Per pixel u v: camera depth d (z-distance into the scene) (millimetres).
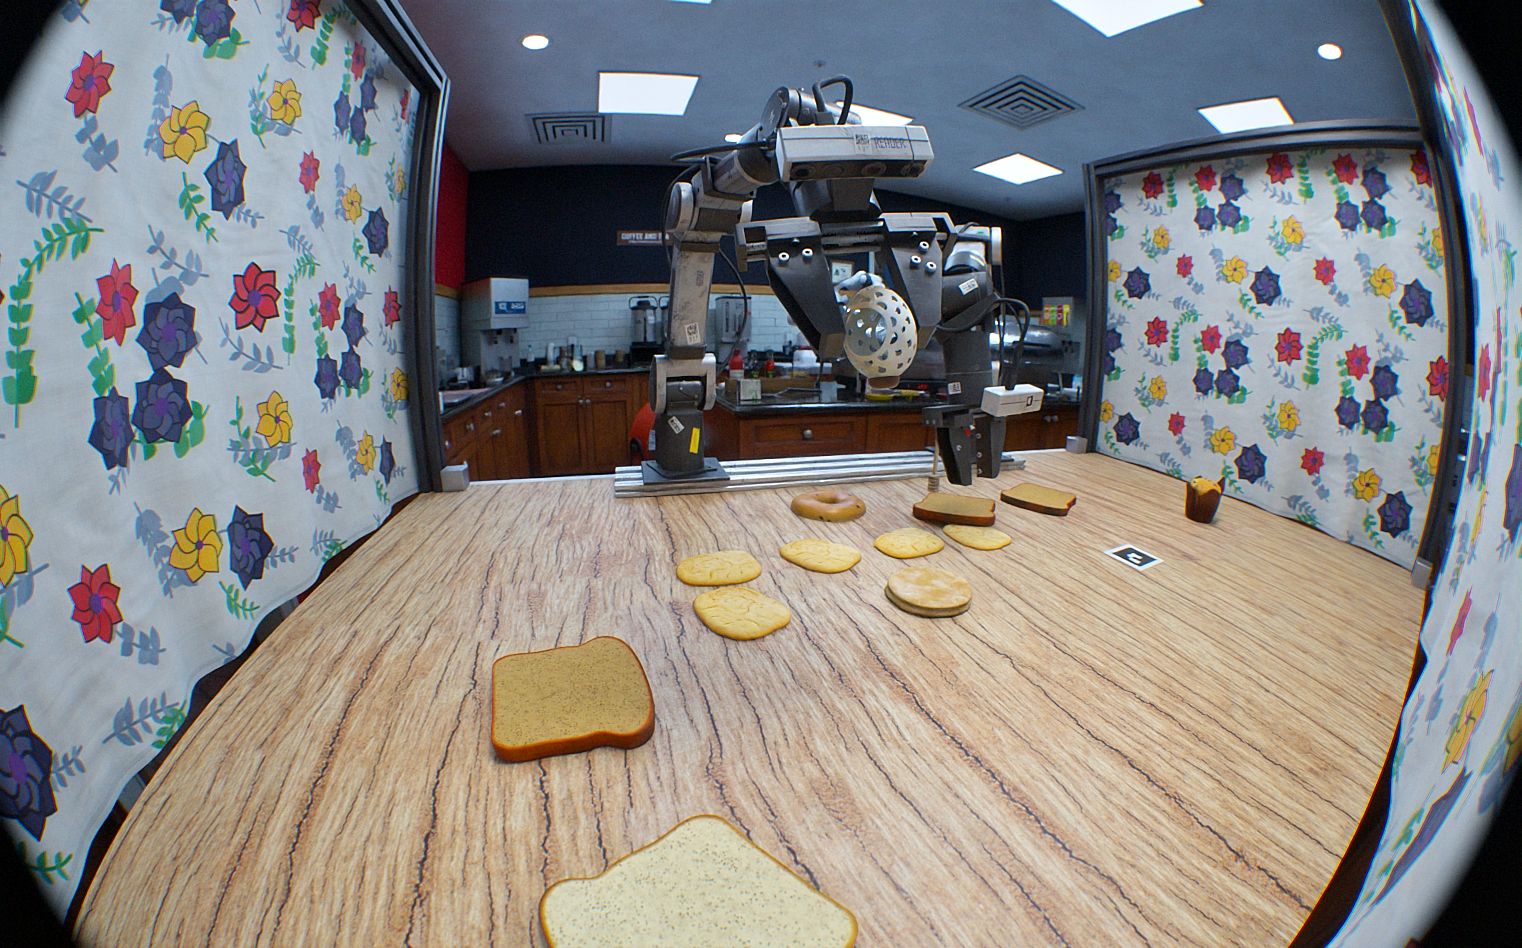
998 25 1578
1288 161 427
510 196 3717
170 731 153
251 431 330
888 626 402
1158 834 158
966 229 677
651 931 142
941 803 219
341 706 253
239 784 153
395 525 591
